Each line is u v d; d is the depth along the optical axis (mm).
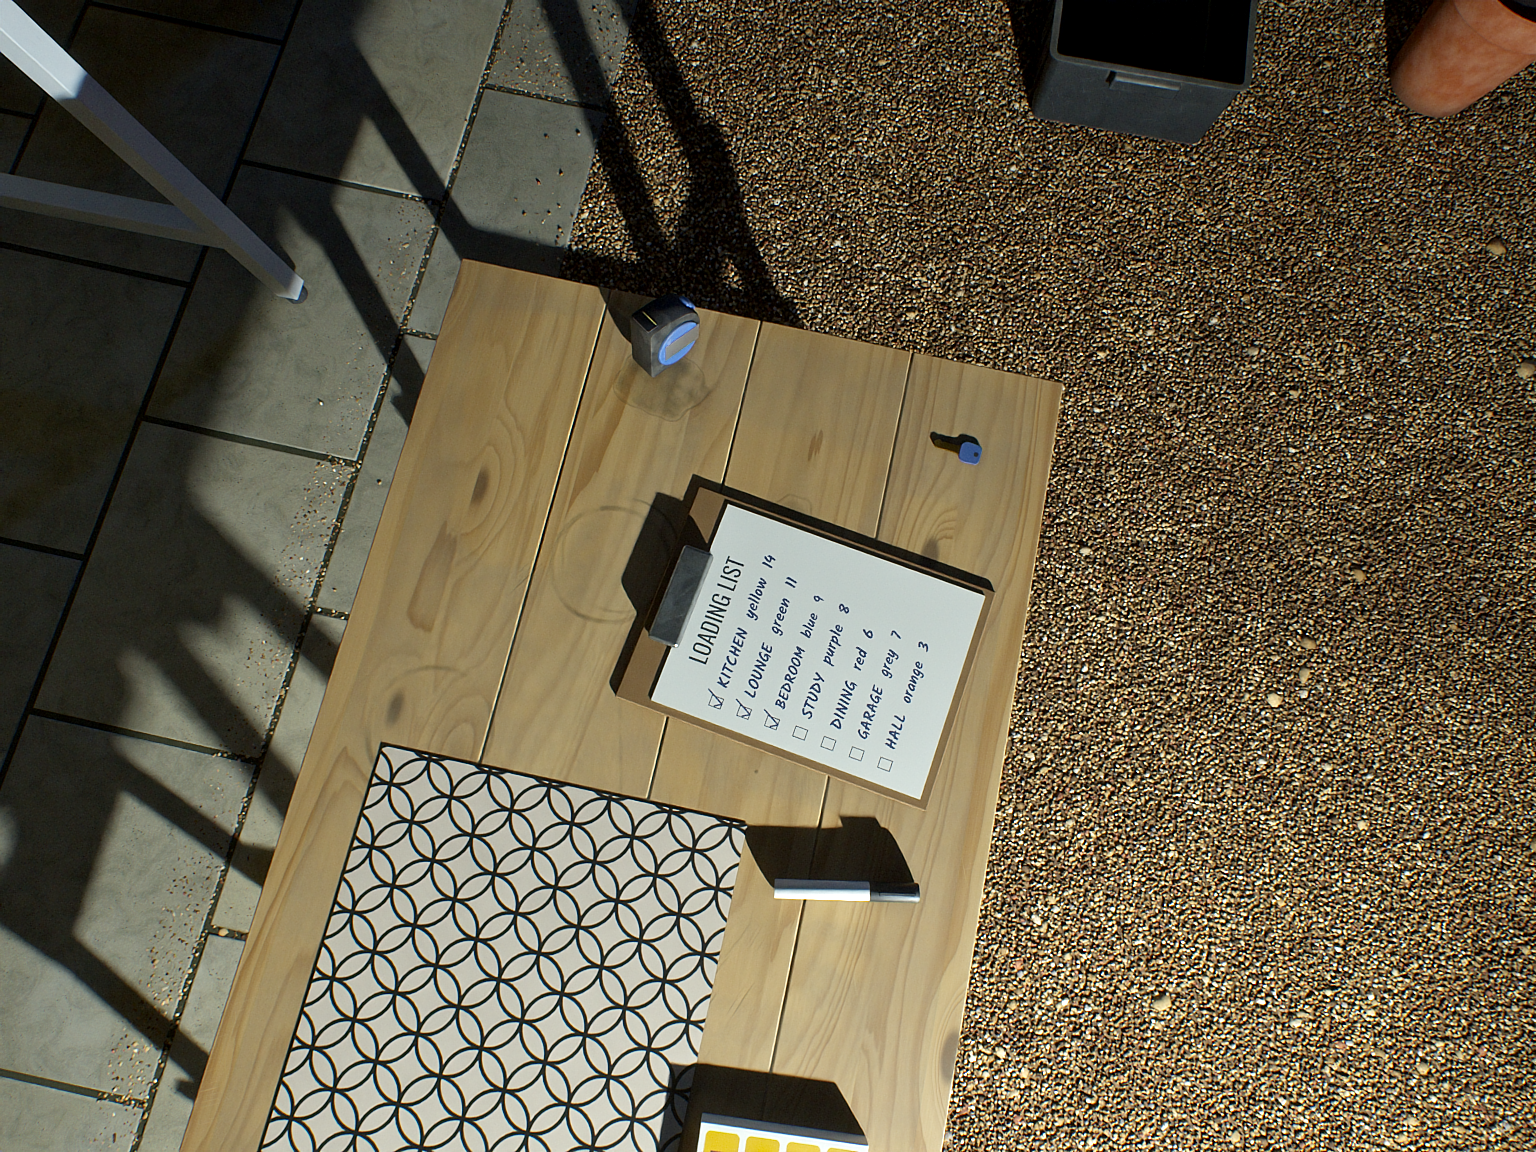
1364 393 1647
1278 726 1521
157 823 1433
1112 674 1528
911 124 1744
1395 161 1751
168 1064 1360
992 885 1455
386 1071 680
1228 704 1526
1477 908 1462
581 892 711
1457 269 1707
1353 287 1697
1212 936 1448
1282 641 1552
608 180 1697
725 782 733
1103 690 1526
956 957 710
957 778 739
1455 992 1437
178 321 1613
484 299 815
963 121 1742
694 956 703
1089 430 1623
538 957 700
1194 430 1622
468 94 1722
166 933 1400
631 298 820
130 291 1621
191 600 1508
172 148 1681
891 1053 694
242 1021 686
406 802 721
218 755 1459
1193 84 1575
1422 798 1502
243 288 1628
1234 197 1724
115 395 1580
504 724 738
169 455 1559
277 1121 671
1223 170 1735
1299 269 1697
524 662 749
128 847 1424
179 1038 1368
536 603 759
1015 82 1770
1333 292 1687
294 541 1535
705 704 740
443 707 739
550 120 1716
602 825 722
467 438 788
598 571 766
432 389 796
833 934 711
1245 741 1511
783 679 746
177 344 1602
